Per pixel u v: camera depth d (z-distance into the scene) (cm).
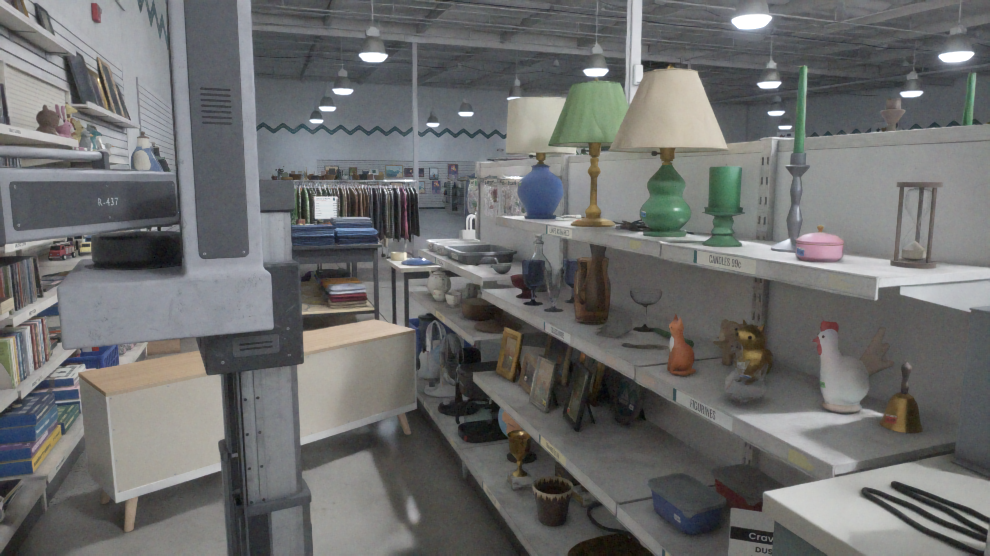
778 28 1760.4
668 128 163.1
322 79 2677.1
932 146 126.3
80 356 394.2
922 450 112.0
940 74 2389.7
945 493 91.3
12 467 250.6
